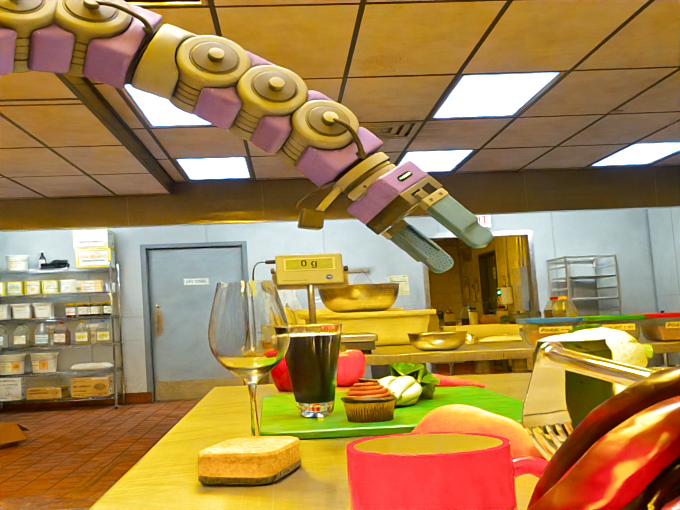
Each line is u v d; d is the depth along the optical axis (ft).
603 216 33.881
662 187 29.712
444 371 42.436
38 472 18.251
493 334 14.781
